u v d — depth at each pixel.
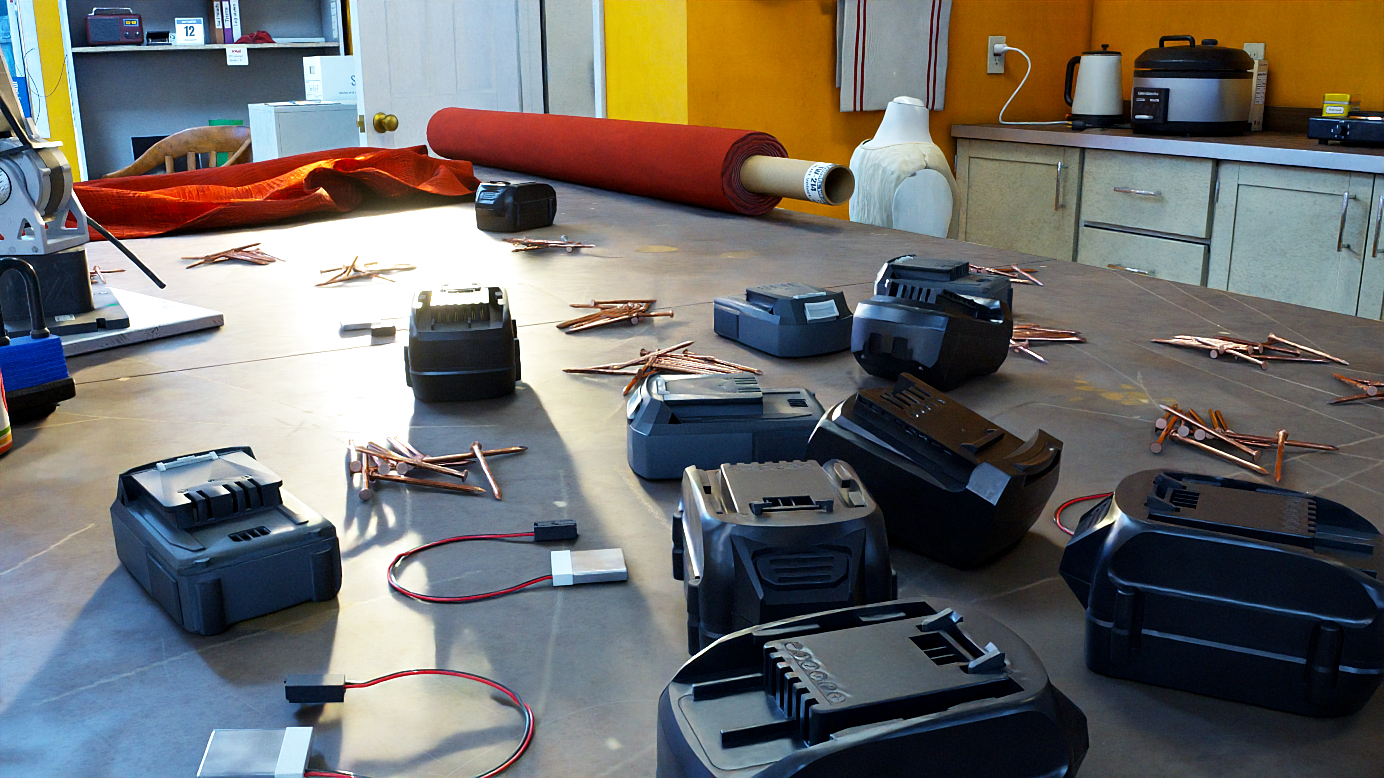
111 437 0.773
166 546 0.509
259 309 1.177
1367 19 3.031
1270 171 2.718
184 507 0.526
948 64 3.567
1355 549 0.444
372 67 3.641
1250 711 0.433
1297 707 0.427
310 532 0.527
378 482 0.686
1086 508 0.634
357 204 1.998
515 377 0.863
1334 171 2.579
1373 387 0.817
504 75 4.130
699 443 0.677
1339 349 0.973
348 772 0.403
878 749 0.306
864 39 3.305
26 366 0.802
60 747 0.417
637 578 0.556
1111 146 3.085
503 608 0.526
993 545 0.550
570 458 0.724
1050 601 0.526
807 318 0.953
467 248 1.545
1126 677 0.456
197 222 1.725
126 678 0.466
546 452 0.736
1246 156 2.741
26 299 1.033
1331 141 2.898
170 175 2.069
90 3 5.708
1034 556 0.574
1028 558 0.572
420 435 0.772
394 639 0.498
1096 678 0.460
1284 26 3.242
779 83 3.283
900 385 0.619
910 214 1.855
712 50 3.153
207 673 0.470
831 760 0.303
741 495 0.475
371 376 0.919
